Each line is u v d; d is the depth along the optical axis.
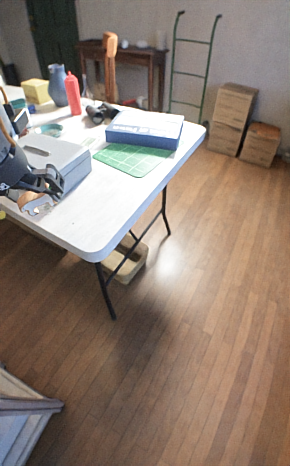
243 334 1.060
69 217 0.559
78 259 1.320
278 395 0.868
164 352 0.998
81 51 2.155
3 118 0.213
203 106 2.298
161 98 2.375
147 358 0.977
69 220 0.552
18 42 2.785
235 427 0.790
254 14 1.538
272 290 1.225
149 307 1.145
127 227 0.578
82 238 0.516
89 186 0.642
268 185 1.884
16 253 1.323
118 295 1.182
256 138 1.919
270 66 1.749
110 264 1.300
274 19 1.496
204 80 1.916
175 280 1.255
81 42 2.073
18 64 3.078
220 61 1.919
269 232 1.521
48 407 0.697
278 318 1.114
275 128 2.005
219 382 0.913
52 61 2.777
